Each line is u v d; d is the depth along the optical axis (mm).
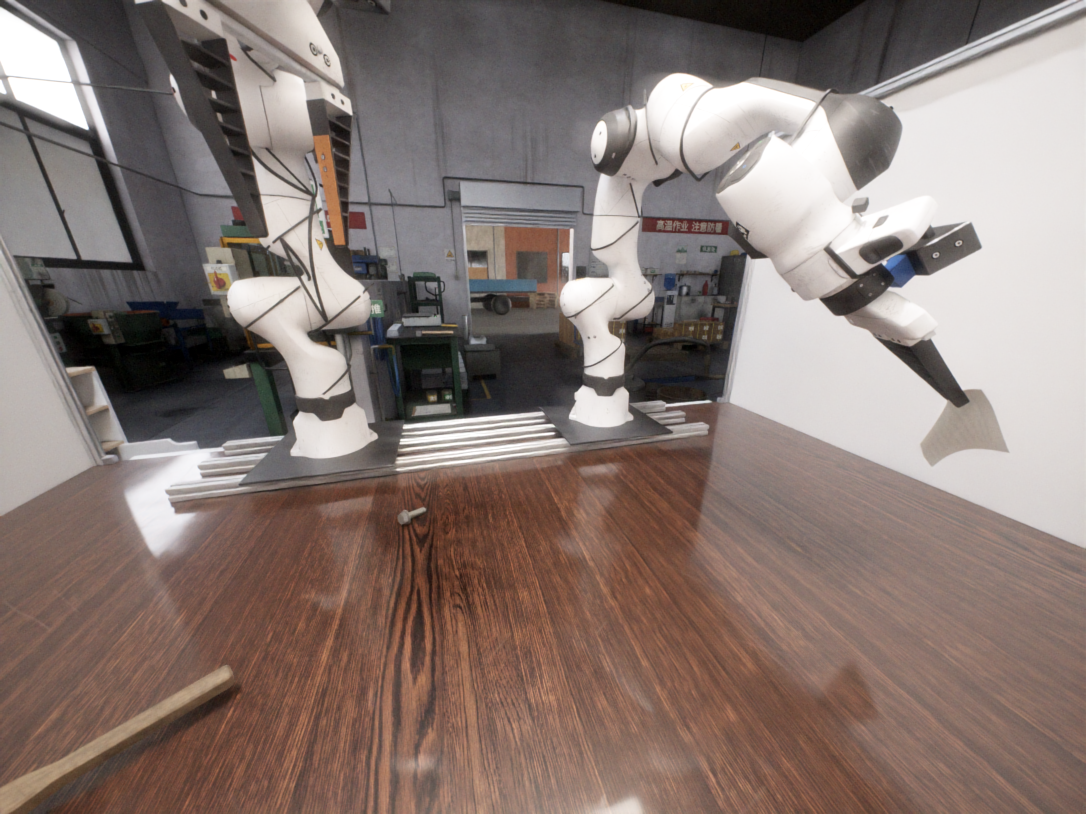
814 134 430
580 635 459
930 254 381
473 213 7544
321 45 309
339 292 770
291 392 4184
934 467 789
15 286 739
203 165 6290
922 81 749
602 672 416
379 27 6288
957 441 472
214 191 6439
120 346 4199
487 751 346
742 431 1085
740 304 1232
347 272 2693
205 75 234
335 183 343
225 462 835
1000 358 681
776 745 351
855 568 567
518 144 7404
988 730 362
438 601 508
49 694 393
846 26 7313
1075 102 577
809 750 347
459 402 2901
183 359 5941
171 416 3440
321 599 511
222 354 6176
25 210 4028
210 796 316
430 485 797
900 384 834
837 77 7556
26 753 344
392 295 3636
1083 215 580
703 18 7440
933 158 744
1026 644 448
